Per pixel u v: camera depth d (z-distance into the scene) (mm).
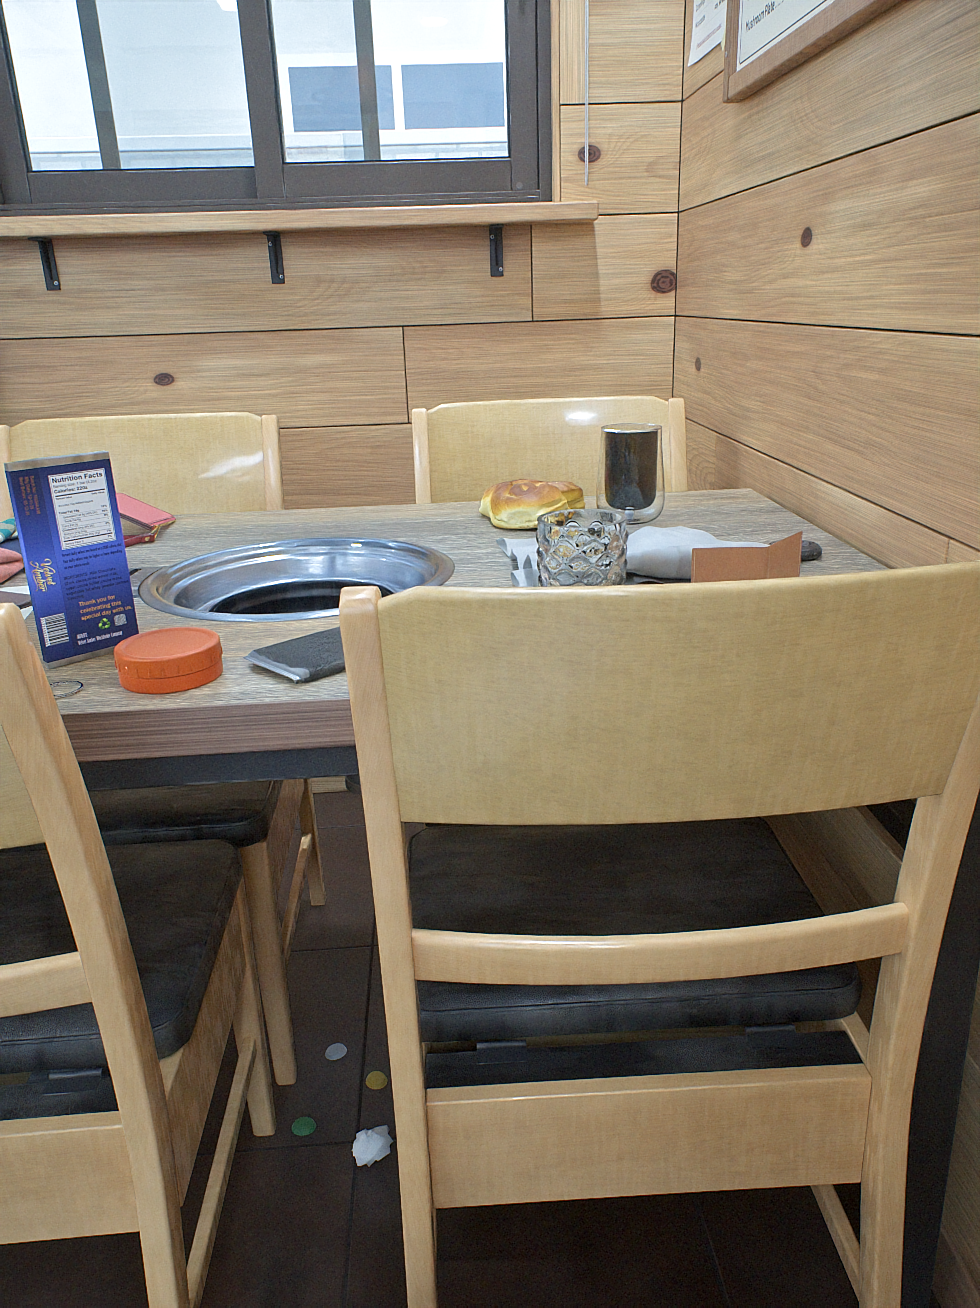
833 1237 954
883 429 1056
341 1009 1490
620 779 628
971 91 863
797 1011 886
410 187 1826
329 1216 1158
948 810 687
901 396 1013
